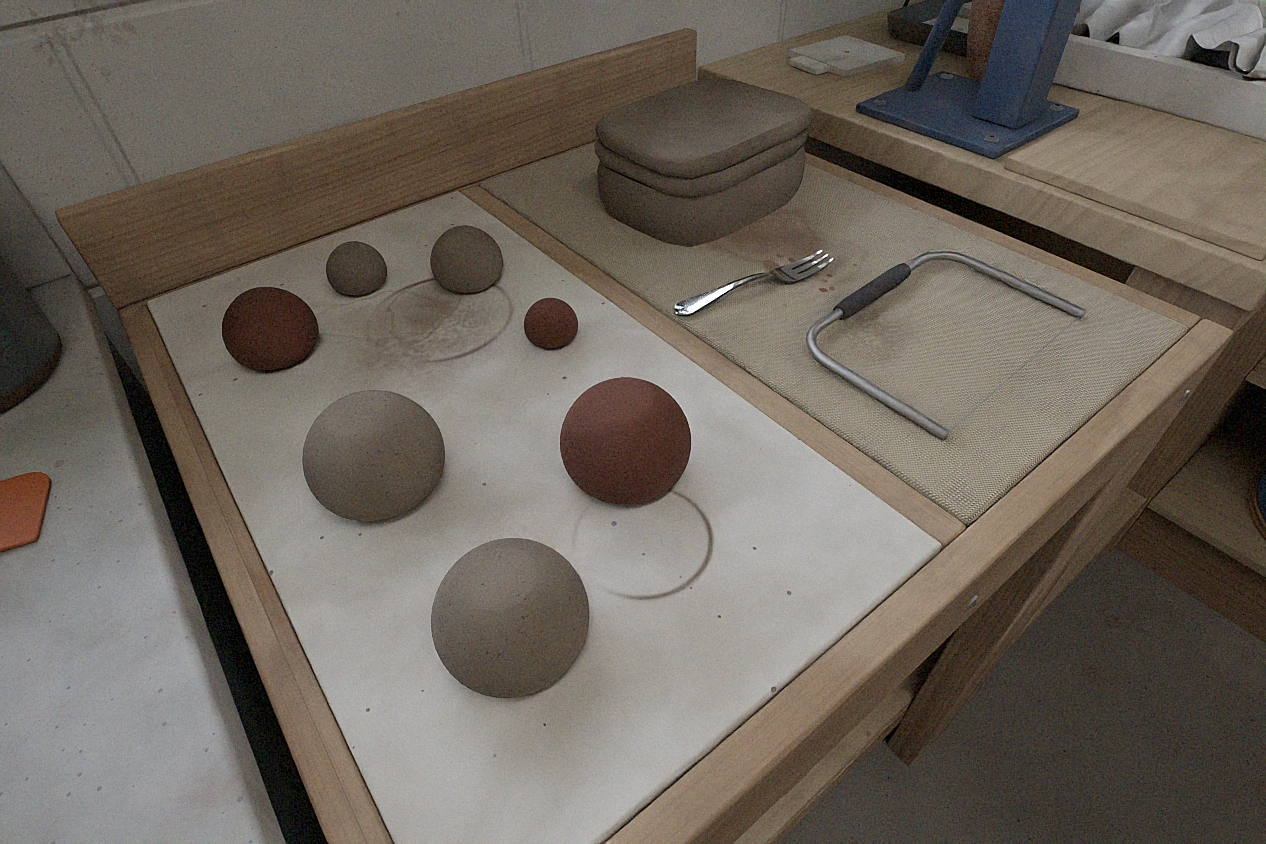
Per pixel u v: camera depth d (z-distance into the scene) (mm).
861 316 561
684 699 343
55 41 512
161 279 627
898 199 703
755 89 698
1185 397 541
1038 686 1140
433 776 321
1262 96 657
